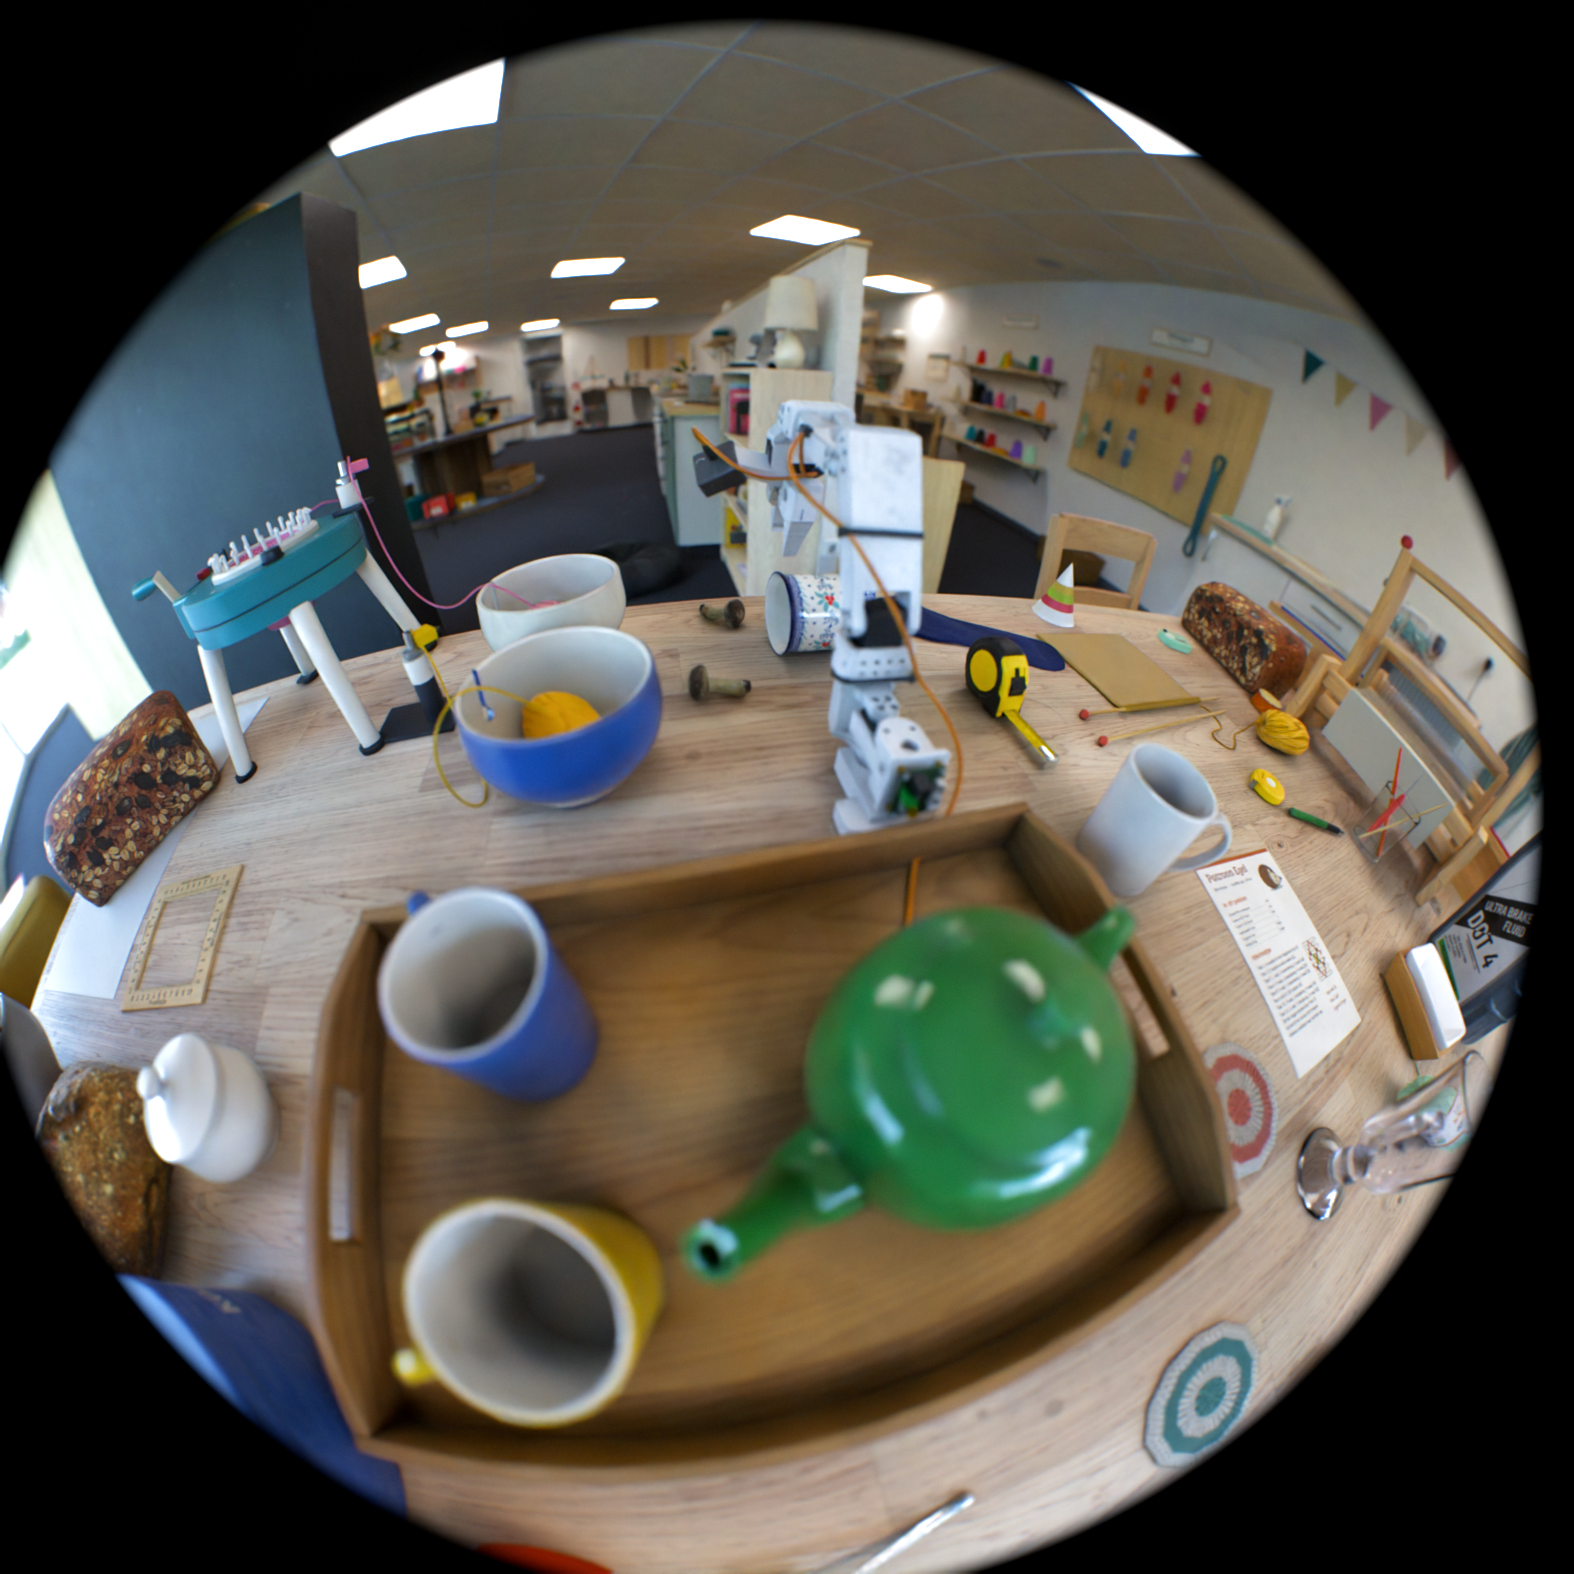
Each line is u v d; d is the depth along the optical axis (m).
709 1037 0.256
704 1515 0.084
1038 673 0.539
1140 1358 0.118
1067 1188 0.120
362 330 0.839
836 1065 0.163
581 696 0.415
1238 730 0.504
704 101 0.630
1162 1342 0.121
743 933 0.300
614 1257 0.121
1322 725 0.552
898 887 0.325
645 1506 0.086
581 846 0.351
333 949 0.279
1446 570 0.626
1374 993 0.237
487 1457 0.078
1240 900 0.321
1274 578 1.284
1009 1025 0.136
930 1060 0.138
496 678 0.364
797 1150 0.167
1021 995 0.142
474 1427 0.100
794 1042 0.256
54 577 0.868
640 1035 0.255
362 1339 0.106
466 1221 0.120
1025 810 0.326
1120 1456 0.075
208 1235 0.124
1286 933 0.294
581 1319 0.149
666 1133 0.221
